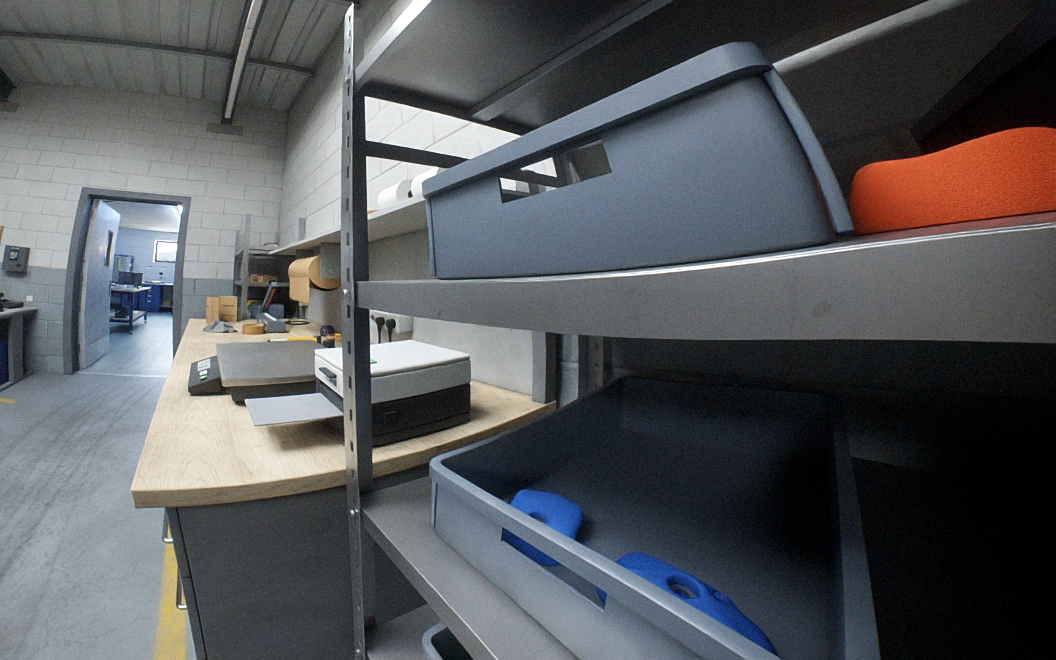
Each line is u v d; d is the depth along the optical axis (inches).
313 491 13.33
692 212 4.88
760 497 5.33
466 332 32.59
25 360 76.67
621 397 15.11
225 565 9.34
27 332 80.70
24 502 22.67
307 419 16.98
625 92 6.04
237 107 144.20
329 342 45.64
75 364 87.06
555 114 22.60
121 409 65.17
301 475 13.03
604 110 6.54
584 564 3.51
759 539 3.82
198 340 48.95
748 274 2.90
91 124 113.41
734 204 4.16
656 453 10.60
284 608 8.85
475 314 7.59
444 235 11.93
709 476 7.50
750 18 9.73
